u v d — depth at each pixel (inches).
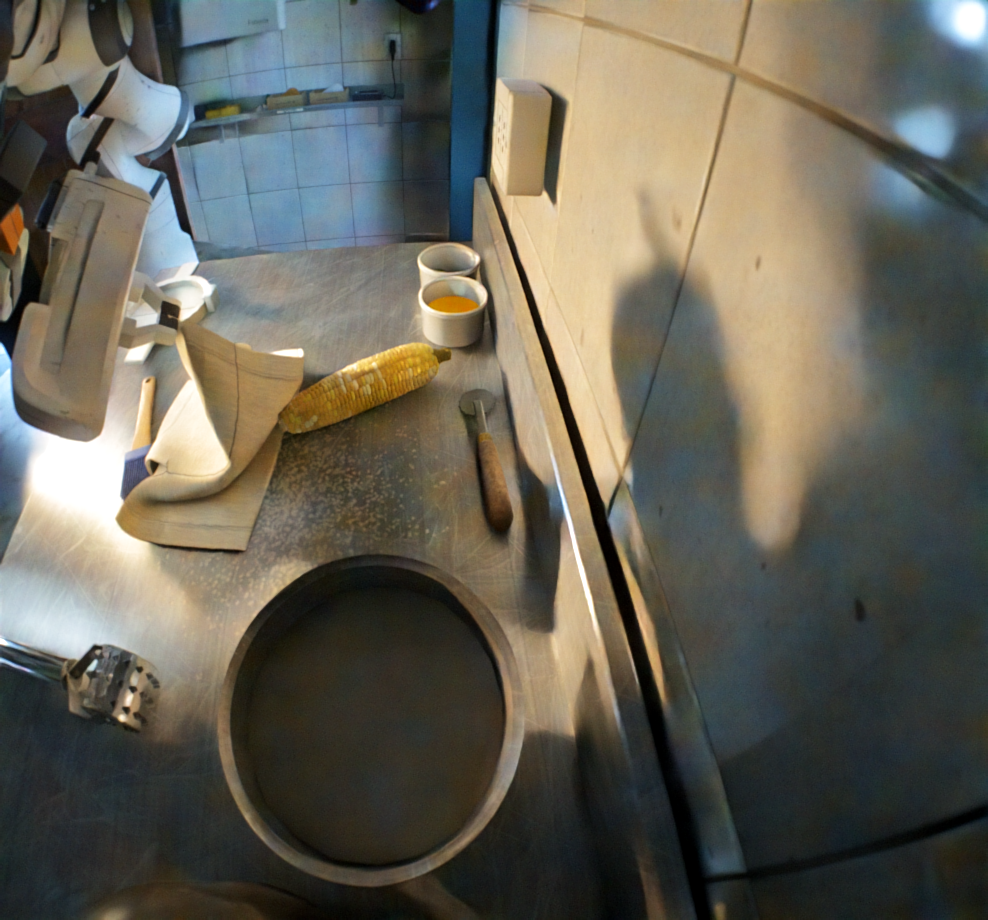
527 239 19.75
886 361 4.07
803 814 5.09
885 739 3.96
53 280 9.85
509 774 8.76
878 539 4.27
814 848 4.78
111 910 4.86
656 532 9.73
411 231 72.34
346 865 7.92
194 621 13.44
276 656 10.52
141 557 14.54
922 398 3.66
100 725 10.81
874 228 3.98
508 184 15.21
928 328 3.51
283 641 10.79
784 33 4.58
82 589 13.37
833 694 4.82
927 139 3.12
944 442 3.44
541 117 13.82
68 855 8.32
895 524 4.04
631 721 9.17
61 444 17.28
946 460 3.42
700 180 7.11
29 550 13.86
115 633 12.68
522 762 12.00
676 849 7.56
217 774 10.76
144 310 23.80
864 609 4.44
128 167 28.54
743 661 6.73
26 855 7.89
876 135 3.76
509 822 10.98
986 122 2.50
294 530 15.96
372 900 9.44
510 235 23.37
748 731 6.50
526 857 10.43
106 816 9.30
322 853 8.28
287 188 63.83
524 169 14.93
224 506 16.08
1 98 8.93
